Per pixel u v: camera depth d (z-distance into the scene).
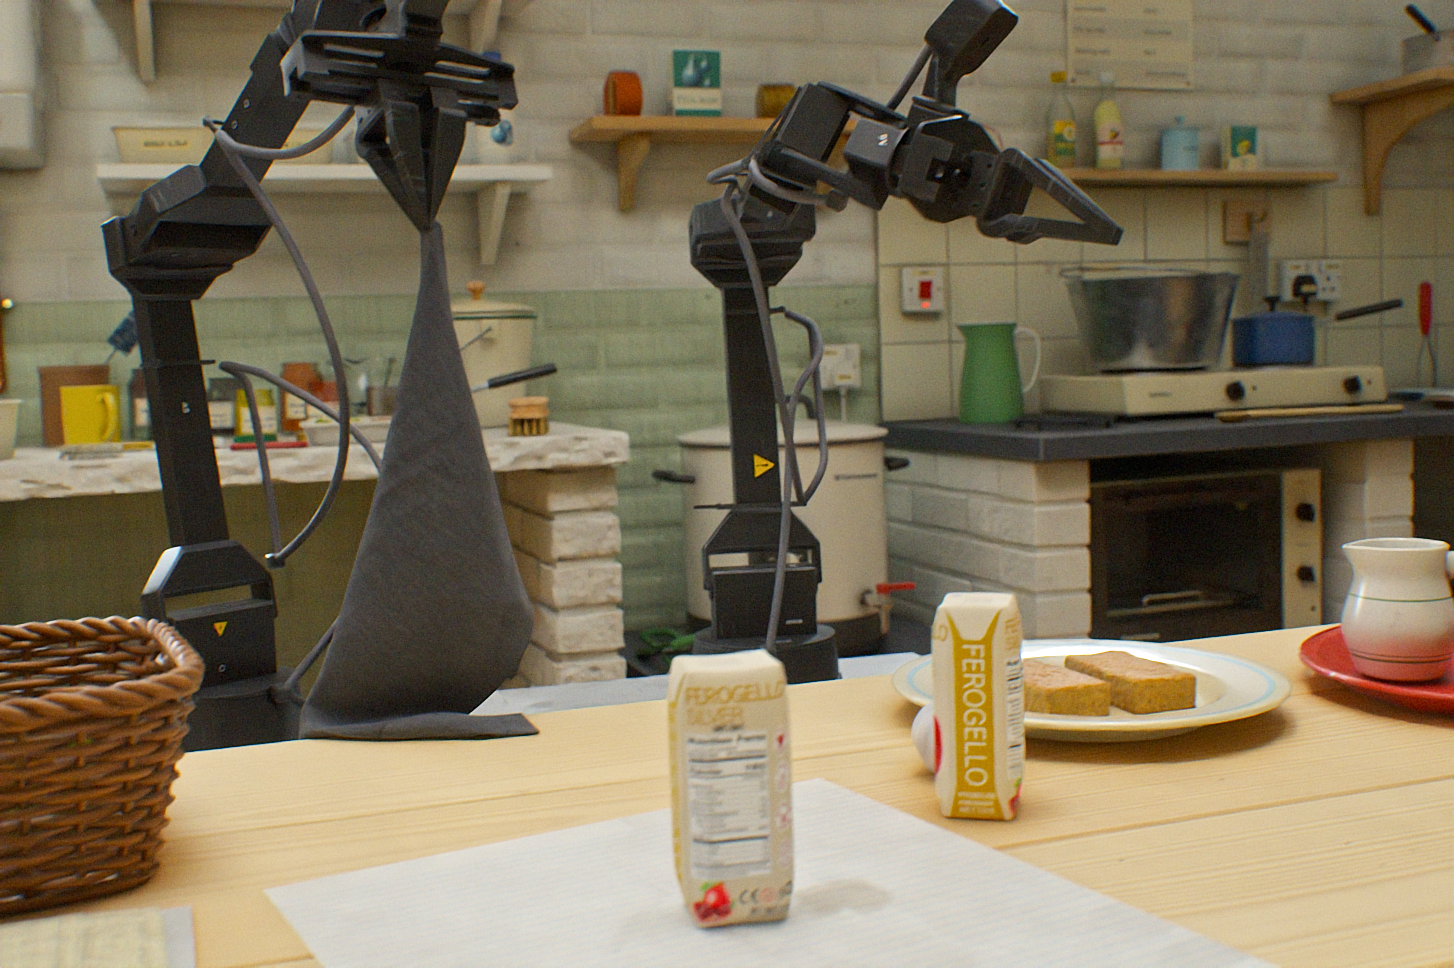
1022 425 2.705
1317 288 3.225
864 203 0.994
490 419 2.504
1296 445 2.811
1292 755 0.827
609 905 0.638
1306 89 3.242
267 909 0.648
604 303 2.771
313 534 2.626
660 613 2.842
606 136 2.672
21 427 2.467
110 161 2.489
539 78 2.710
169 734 0.672
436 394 0.941
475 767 0.862
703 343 2.836
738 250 1.299
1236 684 0.916
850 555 2.430
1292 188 3.233
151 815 0.678
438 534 0.941
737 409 1.320
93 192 2.482
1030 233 0.943
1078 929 0.594
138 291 1.176
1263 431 2.520
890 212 2.932
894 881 0.654
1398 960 0.555
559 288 2.744
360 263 2.626
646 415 2.809
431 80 0.969
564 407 2.757
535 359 2.735
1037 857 0.679
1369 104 3.270
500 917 0.628
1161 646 1.021
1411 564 0.964
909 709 0.962
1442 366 3.391
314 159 2.422
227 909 0.650
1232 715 0.831
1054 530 2.452
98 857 0.662
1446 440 3.112
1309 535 2.710
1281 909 0.608
